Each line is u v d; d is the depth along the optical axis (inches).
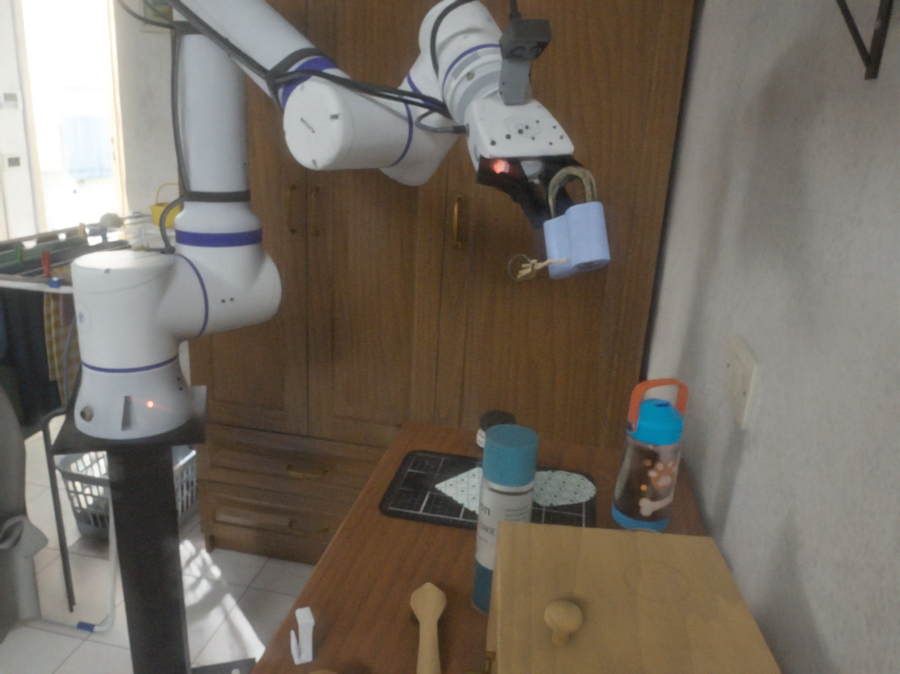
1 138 120.55
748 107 36.32
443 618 26.56
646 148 59.26
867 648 16.85
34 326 65.26
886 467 17.07
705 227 44.88
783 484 24.50
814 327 23.23
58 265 67.72
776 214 29.15
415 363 69.32
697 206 48.73
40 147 210.65
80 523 83.43
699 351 42.36
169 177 92.83
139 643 51.99
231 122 46.57
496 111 29.30
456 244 63.64
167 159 92.11
